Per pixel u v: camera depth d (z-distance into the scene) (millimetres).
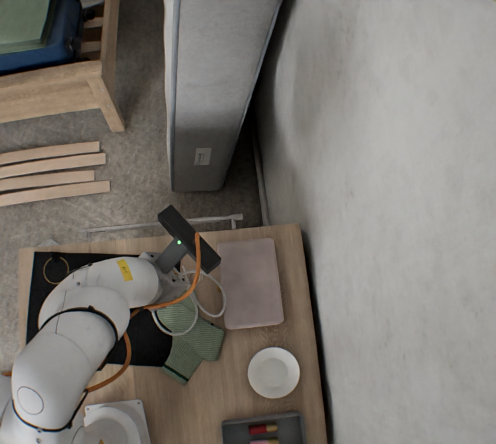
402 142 430
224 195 1767
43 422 371
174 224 676
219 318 890
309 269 976
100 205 1739
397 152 446
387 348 517
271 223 1587
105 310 484
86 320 454
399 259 467
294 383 833
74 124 1849
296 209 1071
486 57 263
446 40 311
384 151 482
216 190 1772
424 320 409
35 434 377
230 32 829
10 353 1543
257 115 1695
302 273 923
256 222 1737
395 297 485
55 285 894
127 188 1764
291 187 1111
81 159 1782
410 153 414
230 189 1775
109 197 1750
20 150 1806
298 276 921
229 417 829
